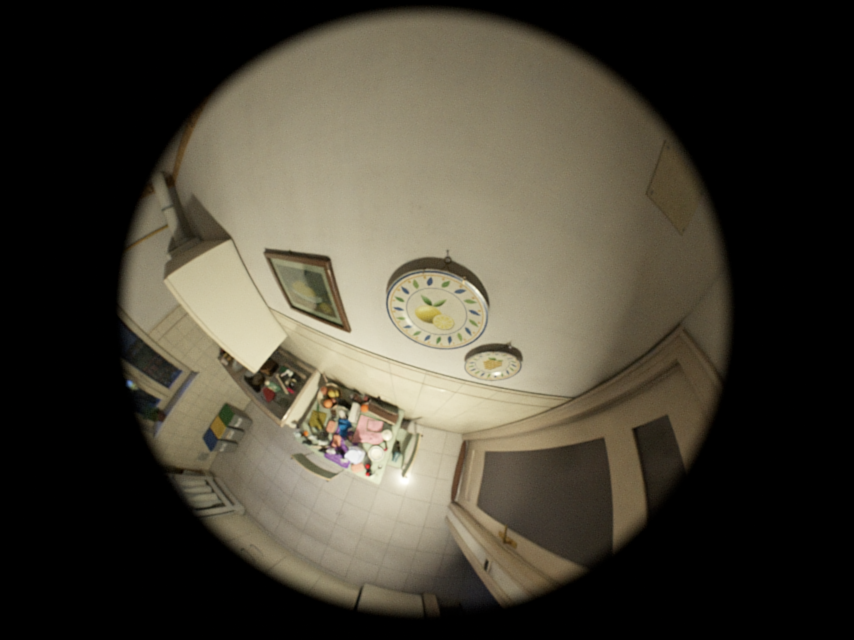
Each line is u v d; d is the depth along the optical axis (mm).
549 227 171
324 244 291
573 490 259
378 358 572
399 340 457
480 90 76
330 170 181
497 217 188
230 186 196
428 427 1651
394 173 177
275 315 667
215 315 342
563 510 226
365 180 190
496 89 70
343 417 1030
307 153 158
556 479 369
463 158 146
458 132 123
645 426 155
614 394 287
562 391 452
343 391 1203
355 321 455
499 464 832
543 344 321
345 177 189
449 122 115
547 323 280
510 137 110
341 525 634
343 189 204
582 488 232
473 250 232
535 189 145
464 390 582
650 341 193
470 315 310
